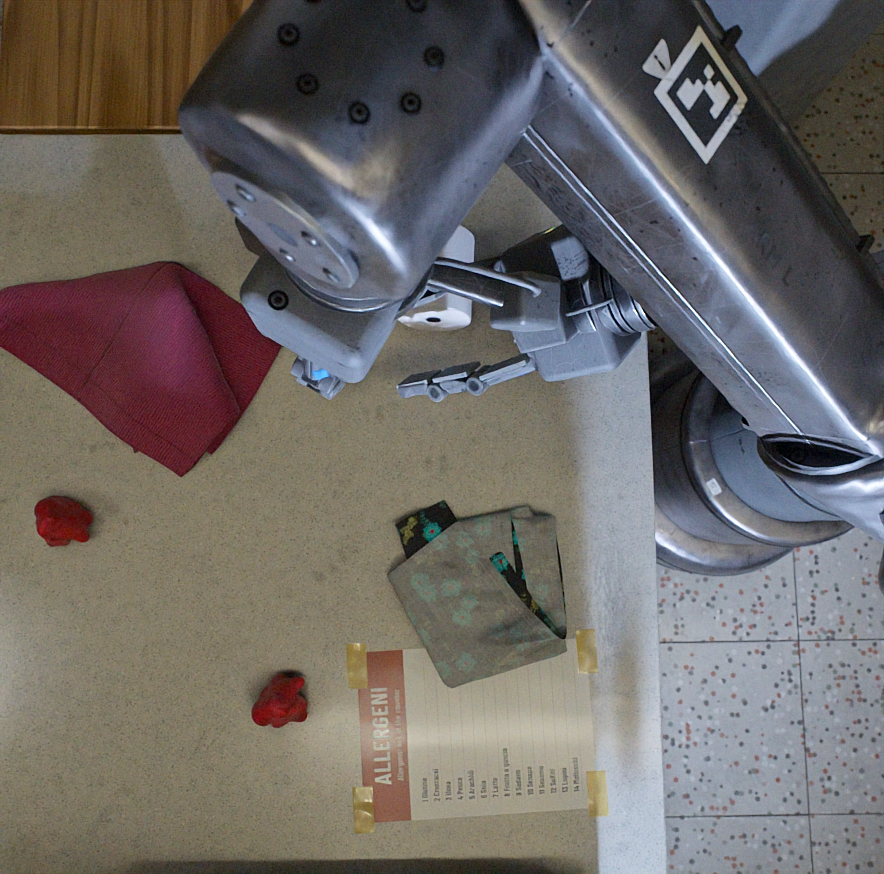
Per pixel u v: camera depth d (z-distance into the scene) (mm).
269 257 256
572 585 589
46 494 591
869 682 1511
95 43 642
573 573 590
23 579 583
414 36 144
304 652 579
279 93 139
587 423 606
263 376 602
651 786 570
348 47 141
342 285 187
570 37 170
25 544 586
